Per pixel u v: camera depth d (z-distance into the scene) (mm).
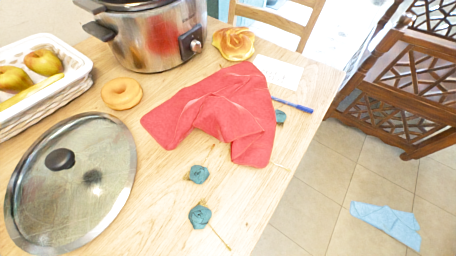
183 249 306
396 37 816
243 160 383
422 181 1150
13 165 377
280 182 369
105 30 410
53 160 316
